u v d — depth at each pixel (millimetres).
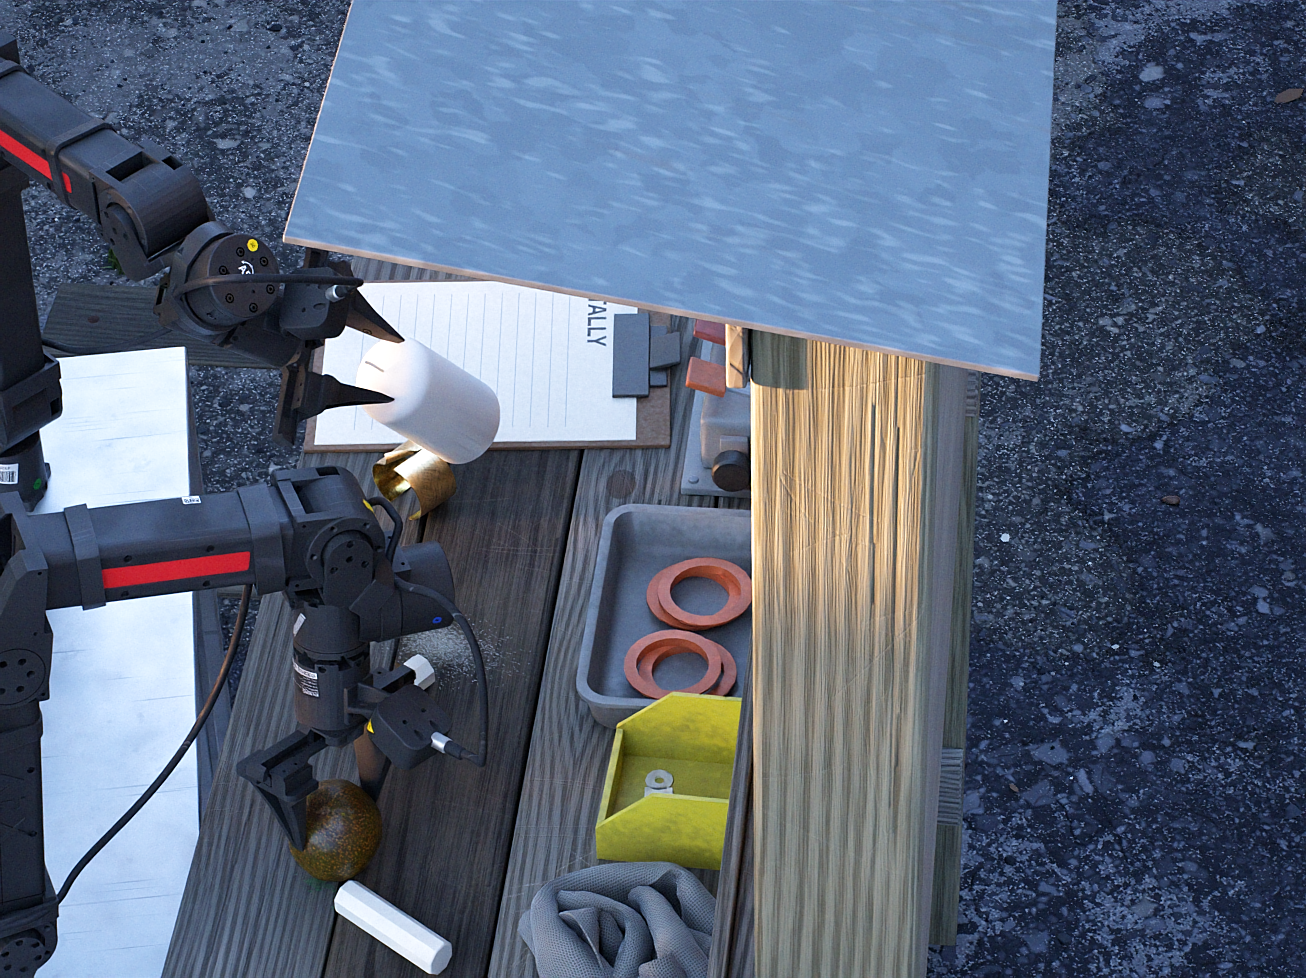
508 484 3216
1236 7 5186
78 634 3203
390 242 1714
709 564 3105
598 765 2965
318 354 3345
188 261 2863
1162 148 4949
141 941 2942
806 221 1767
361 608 2720
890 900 2024
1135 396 4577
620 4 1874
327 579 2695
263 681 3044
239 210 4896
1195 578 4334
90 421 3411
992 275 1757
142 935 2947
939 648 2660
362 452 3251
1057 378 4605
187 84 5108
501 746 2983
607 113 1807
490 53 1830
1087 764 4117
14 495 2641
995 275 1757
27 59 5161
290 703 3024
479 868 2886
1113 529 4399
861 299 1730
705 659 3032
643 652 3034
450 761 2972
